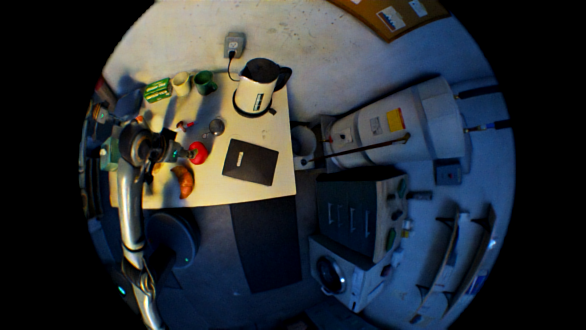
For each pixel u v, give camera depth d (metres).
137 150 0.107
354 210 0.956
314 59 0.514
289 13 0.247
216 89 0.437
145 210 0.708
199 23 0.178
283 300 1.235
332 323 0.980
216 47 0.331
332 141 1.086
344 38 0.366
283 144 0.608
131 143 0.092
